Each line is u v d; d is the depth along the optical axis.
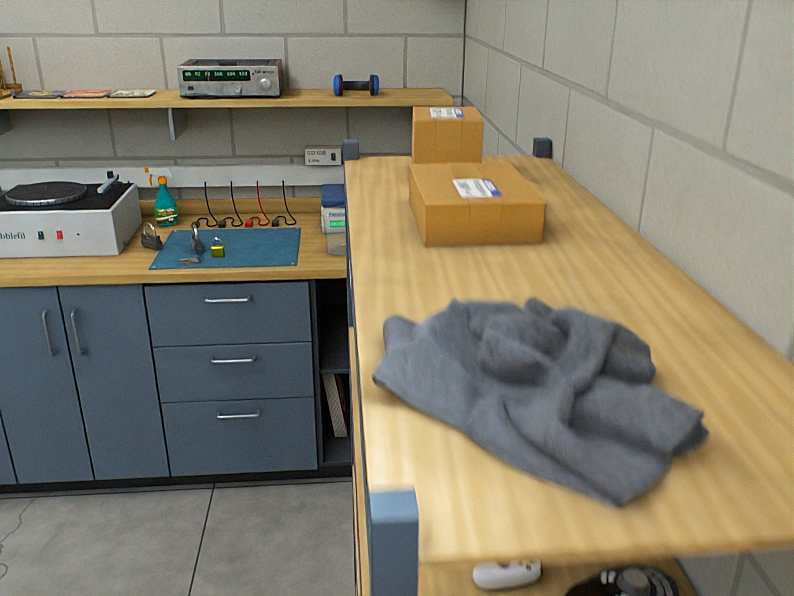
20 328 2.444
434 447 0.669
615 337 0.767
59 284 2.380
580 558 0.556
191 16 2.701
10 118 2.787
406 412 0.722
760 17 0.870
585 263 1.097
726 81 0.951
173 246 2.621
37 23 2.666
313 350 2.596
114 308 2.446
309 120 2.887
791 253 0.825
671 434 0.641
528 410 0.683
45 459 2.653
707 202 1.009
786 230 0.833
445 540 0.559
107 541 2.549
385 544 0.531
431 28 2.792
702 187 1.021
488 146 2.448
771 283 0.864
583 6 1.481
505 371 0.739
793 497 0.608
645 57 1.196
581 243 1.179
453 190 1.199
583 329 0.754
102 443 2.647
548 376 0.709
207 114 2.845
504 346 0.737
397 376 0.729
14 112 2.780
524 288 1.008
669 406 0.663
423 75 2.858
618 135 1.320
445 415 0.700
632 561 1.122
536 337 0.769
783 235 0.839
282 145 2.917
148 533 2.587
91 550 2.509
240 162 2.929
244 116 2.860
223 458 2.718
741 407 0.734
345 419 2.995
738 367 0.809
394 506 0.534
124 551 2.506
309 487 2.824
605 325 0.752
